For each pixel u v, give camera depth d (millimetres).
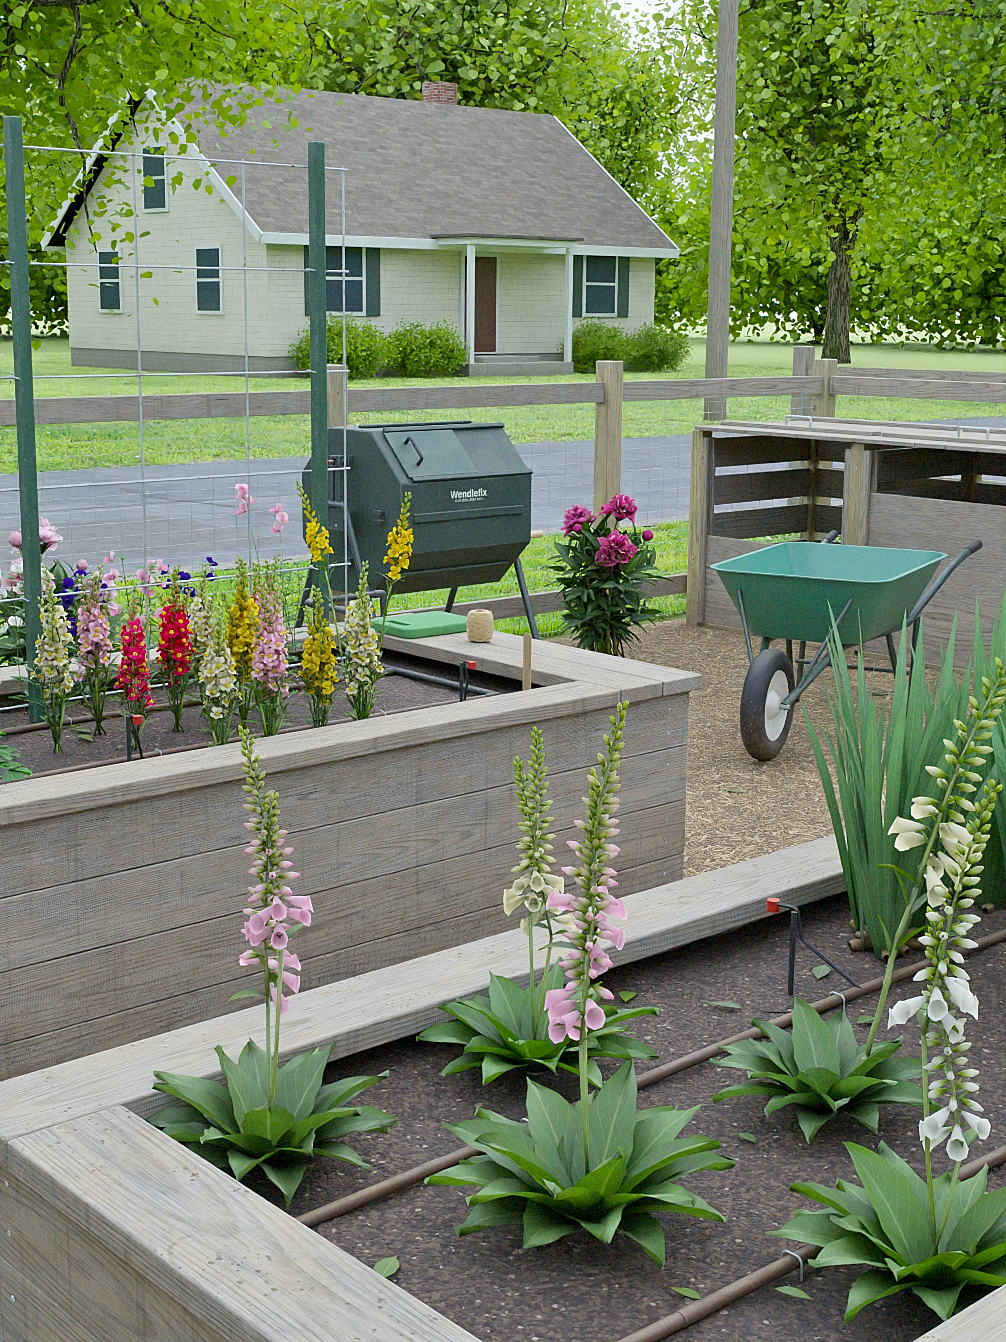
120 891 3392
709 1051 2314
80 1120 1959
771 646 7979
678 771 4410
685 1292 1764
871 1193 1807
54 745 3949
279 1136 1984
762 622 6180
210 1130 1949
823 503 9112
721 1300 1737
